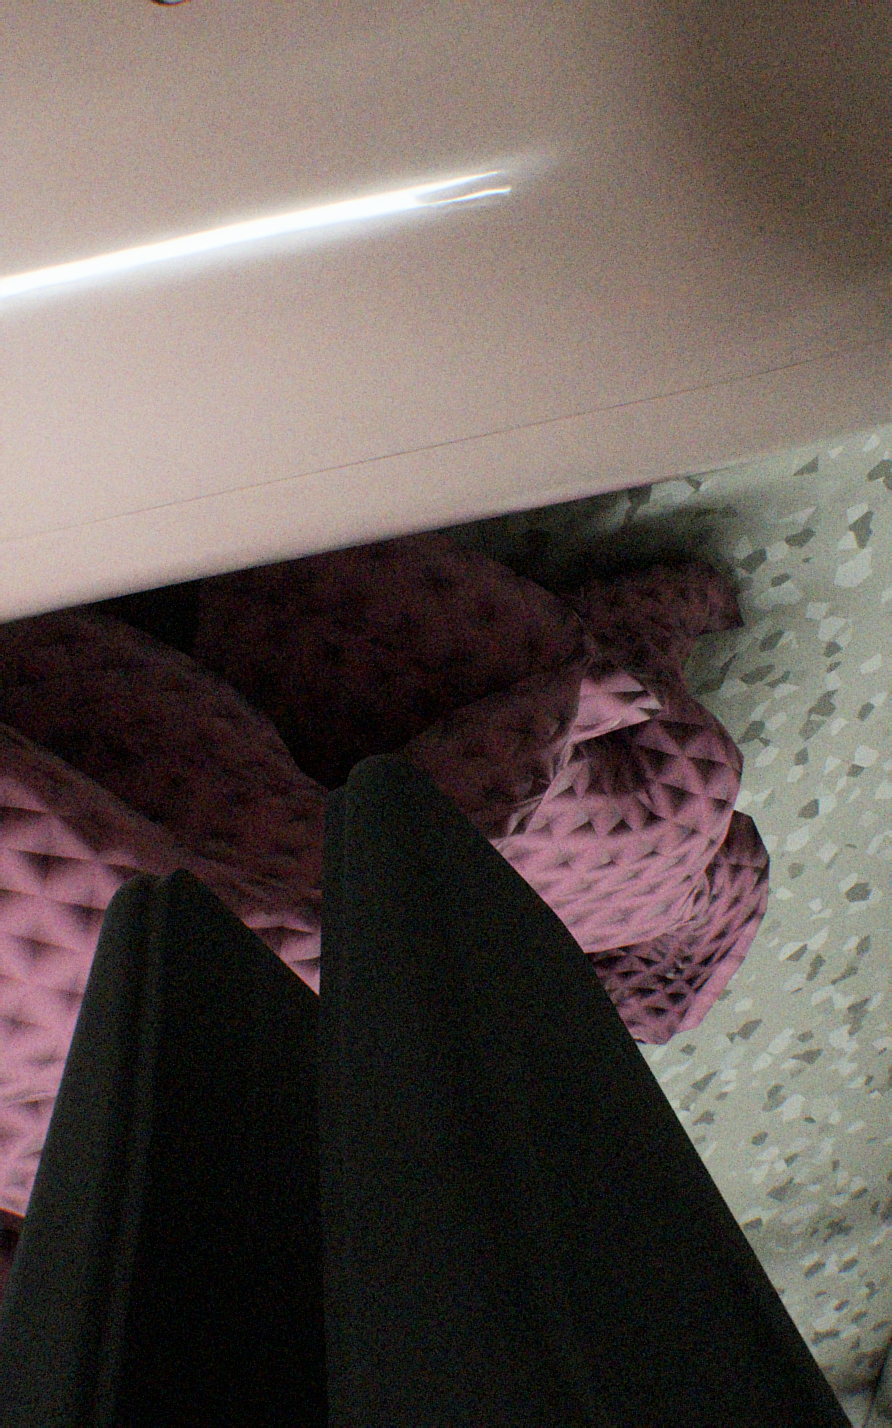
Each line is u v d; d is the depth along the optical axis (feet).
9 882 0.690
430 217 0.523
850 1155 1.212
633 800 0.877
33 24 0.530
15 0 0.531
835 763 1.049
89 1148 0.365
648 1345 0.351
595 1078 0.375
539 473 0.574
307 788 0.742
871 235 0.523
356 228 0.526
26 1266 0.358
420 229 0.525
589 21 0.507
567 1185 0.353
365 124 0.518
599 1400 0.312
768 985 1.113
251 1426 0.357
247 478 0.567
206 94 0.522
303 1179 0.388
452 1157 0.330
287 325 0.537
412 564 0.804
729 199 0.517
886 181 0.516
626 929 0.906
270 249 0.529
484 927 0.370
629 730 0.889
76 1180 0.363
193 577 0.610
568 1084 0.366
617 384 0.548
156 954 0.384
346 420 0.554
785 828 1.059
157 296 0.536
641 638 0.903
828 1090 1.175
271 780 0.737
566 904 0.889
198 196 0.527
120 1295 0.348
